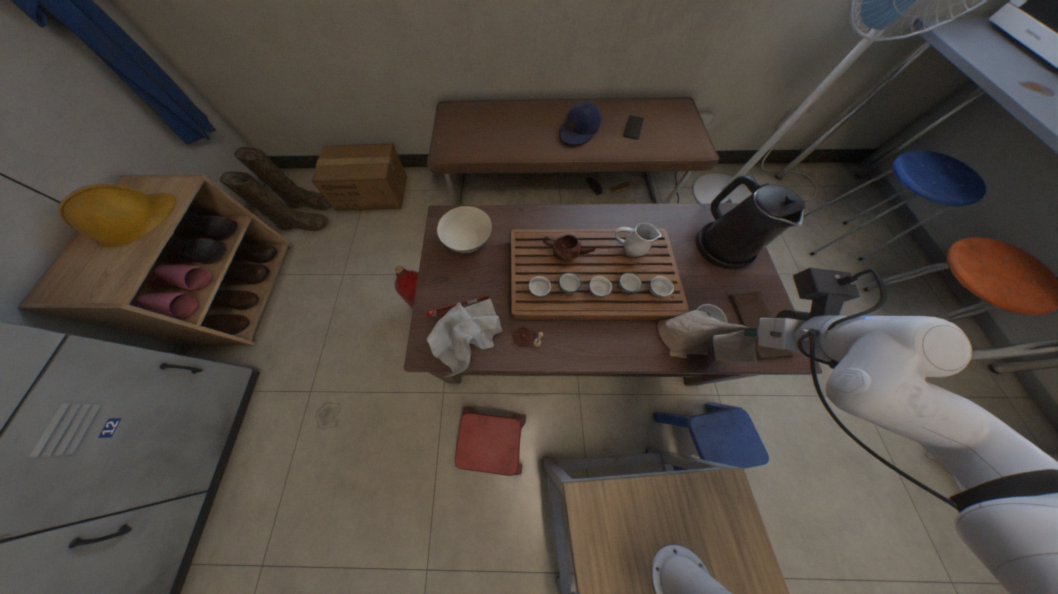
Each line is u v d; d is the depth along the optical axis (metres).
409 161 1.806
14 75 0.899
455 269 0.925
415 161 1.806
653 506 0.671
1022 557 0.223
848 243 1.532
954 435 0.326
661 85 1.379
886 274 1.450
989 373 1.239
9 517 0.634
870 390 0.343
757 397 1.220
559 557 0.911
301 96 1.444
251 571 1.016
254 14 1.149
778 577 0.614
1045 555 0.215
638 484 0.690
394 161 1.611
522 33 1.198
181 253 1.189
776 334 0.497
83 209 0.907
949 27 1.065
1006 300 0.913
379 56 1.280
